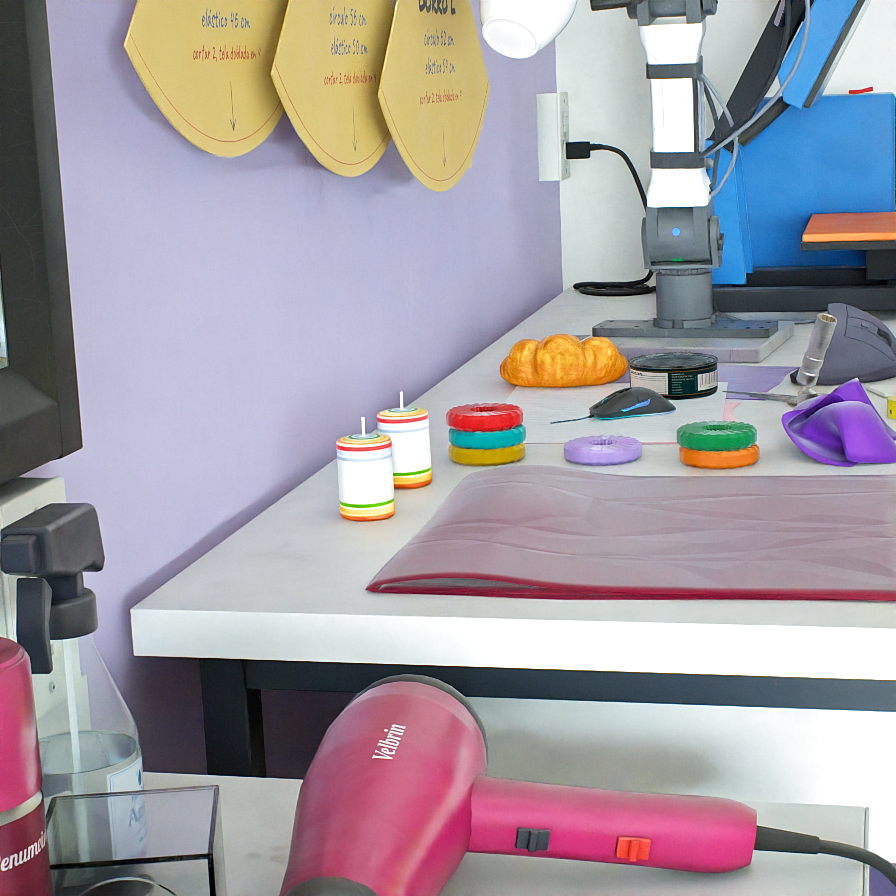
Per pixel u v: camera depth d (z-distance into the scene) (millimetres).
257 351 1422
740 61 2642
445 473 1478
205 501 1314
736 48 2640
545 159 2567
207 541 1318
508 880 916
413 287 1891
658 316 2064
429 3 1654
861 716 1106
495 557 1173
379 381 1765
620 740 1144
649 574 1142
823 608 1071
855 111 2460
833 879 902
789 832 913
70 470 1096
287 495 1424
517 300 2427
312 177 1556
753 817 908
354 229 1680
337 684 1144
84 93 1113
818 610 1068
